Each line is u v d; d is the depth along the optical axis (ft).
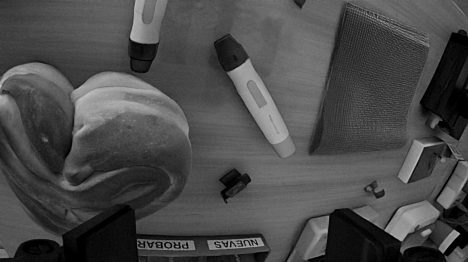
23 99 0.340
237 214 0.774
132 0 0.450
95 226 0.209
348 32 0.590
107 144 0.393
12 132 0.356
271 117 0.549
